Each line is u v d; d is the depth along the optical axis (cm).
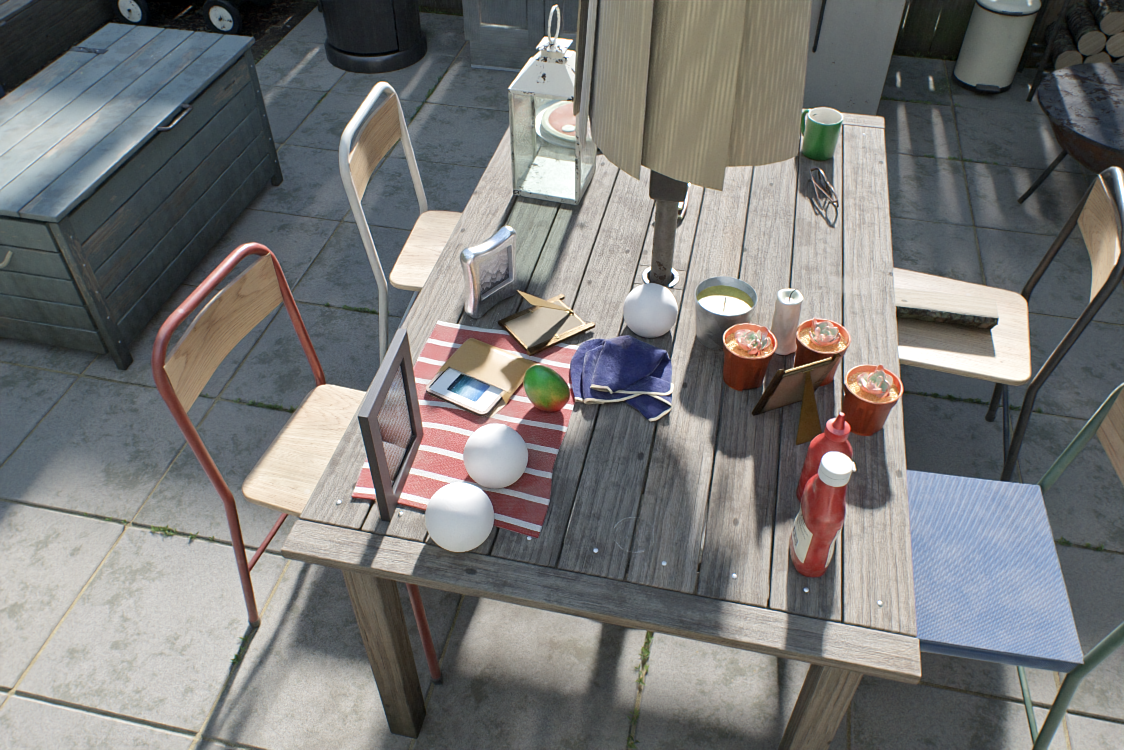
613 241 185.5
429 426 148.1
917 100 383.4
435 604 208.5
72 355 270.2
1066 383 260.3
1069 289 291.3
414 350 161.7
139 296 266.6
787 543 131.4
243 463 239.5
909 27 406.7
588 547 131.0
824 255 181.8
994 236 312.6
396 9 391.4
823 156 206.8
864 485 139.1
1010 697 191.9
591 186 200.5
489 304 167.8
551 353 160.7
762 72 134.8
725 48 126.6
